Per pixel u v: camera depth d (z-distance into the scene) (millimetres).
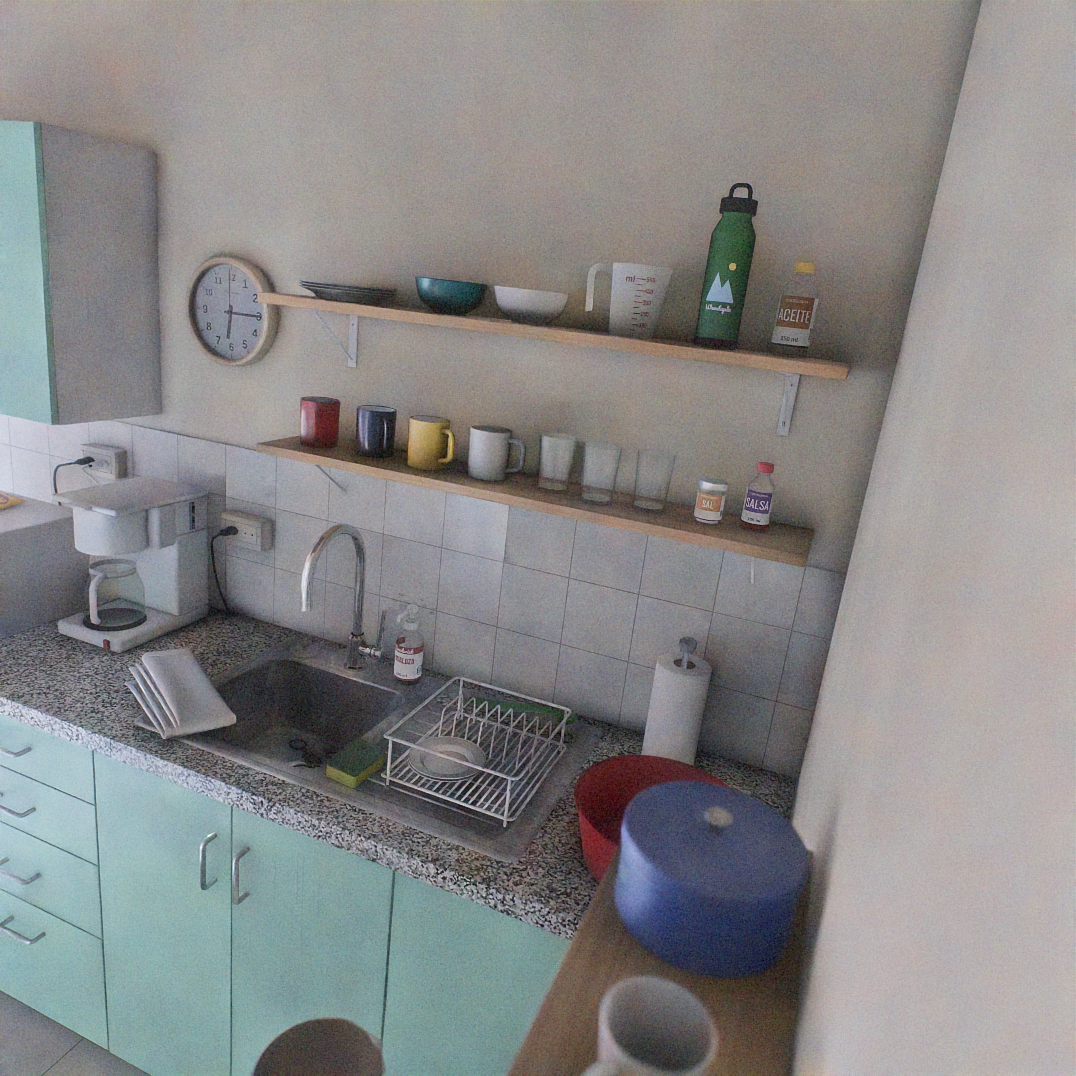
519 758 1559
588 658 1701
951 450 422
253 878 1434
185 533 1883
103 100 1858
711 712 1624
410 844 1279
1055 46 374
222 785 1380
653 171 1442
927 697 327
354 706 1796
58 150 1623
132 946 1615
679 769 1391
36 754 1591
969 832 216
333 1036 917
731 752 1628
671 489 1561
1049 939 145
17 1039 1845
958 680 274
